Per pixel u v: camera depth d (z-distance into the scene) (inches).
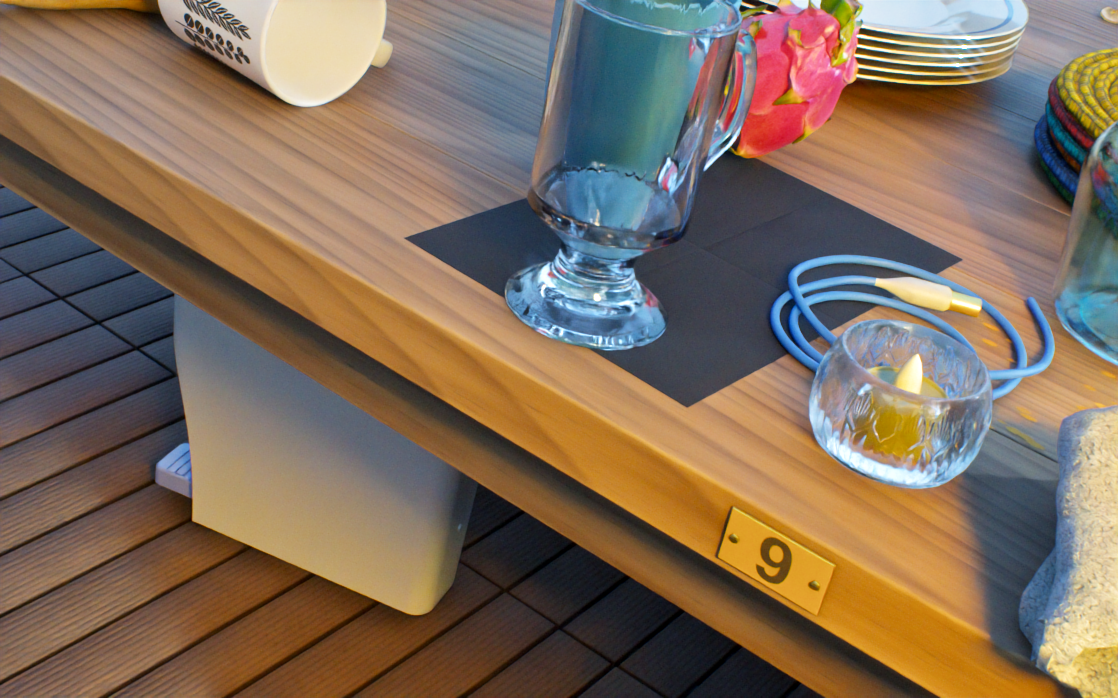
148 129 29.19
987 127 38.11
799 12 31.16
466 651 61.75
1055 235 32.95
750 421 24.14
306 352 31.18
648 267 28.03
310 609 62.17
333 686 58.70
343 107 31.76
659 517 23.38
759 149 32.37
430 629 62.47
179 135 29.21
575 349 25.05
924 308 28.71
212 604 61.34
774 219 30.89
